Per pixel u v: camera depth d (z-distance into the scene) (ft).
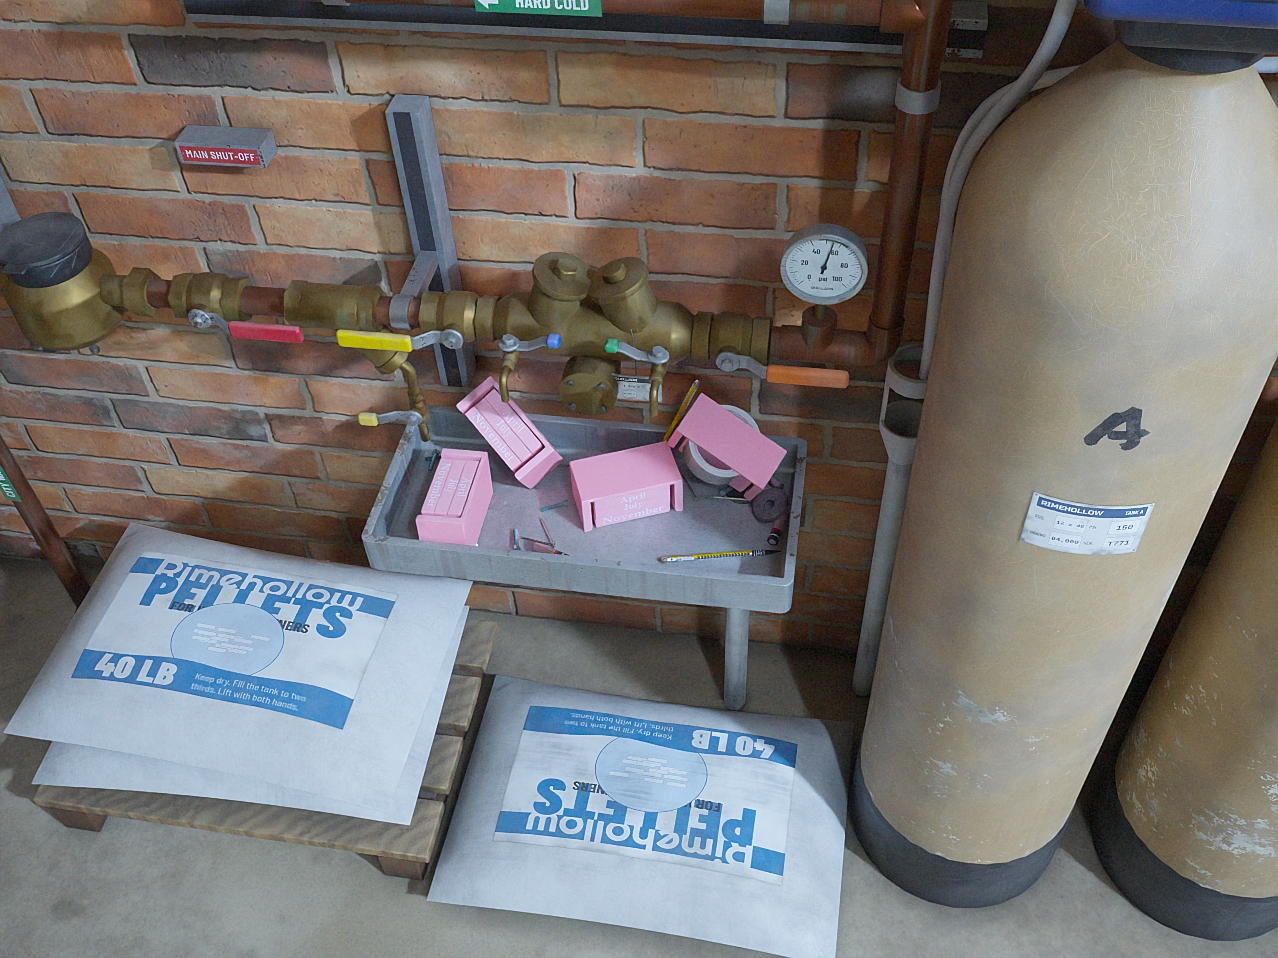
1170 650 5.102
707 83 4.415
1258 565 4.251
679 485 5.202
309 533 6.778
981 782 4.961
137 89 4.815
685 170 4.696
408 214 4.890
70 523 7.081
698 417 5.118
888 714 5.172
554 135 4.674
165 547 6.178
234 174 5.048
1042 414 3.541
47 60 4.779
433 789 6.025
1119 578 3.968
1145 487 3.644
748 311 5.151
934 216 4.669
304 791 5.779
